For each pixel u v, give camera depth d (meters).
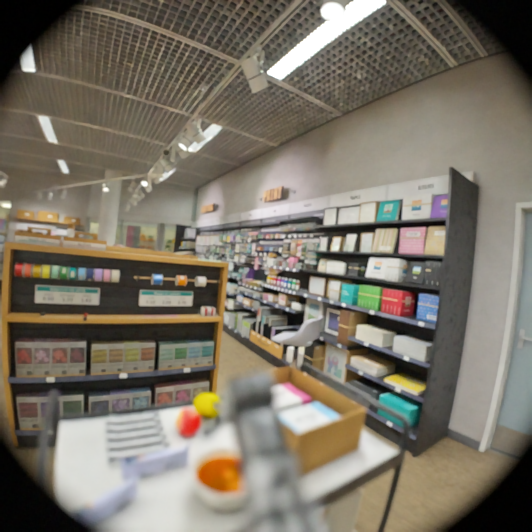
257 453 0.332
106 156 6.578
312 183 4.226
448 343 2.105
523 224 2.034
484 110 2.235
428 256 2.288
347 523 0.726
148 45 2.703
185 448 0.625
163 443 0.695
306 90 3.343
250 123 4.354
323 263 3.615
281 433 0.362
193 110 4.099
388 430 2.244
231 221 6.436
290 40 2.487
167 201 9.152
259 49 1.711
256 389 0.404
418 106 2.813
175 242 8.843
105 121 4.568
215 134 4.876
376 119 3.288
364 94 3.219
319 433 0.655
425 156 2.733
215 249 7.046
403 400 2.286
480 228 2.257
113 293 1.894
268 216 5.073
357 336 2.740
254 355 4.086
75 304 1.765
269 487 0.300
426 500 1.521
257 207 5.611
